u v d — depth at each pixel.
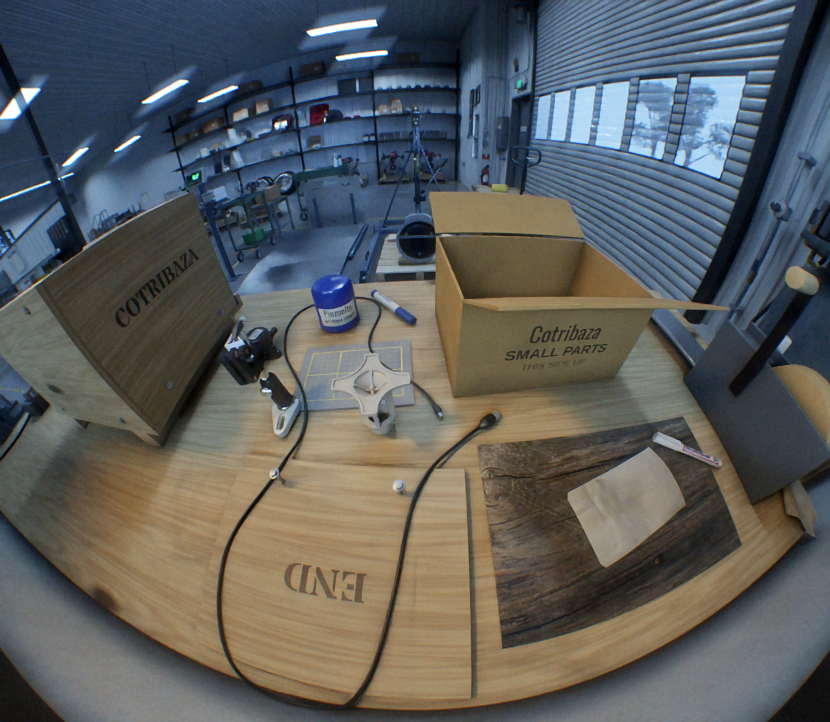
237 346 0.269
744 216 0.688
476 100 4.065
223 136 5.715
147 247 0.237
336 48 4.416
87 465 0.241
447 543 0.231
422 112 6.123
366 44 4.437
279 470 0.280
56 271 0.110
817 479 0.322
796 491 0.172
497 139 4.264
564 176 2.472
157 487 0.250
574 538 0.229
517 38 2.481
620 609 0.164
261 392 0.306
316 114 5.759
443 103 5.927
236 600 0.171
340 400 0.367
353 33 3.695
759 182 0.542
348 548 0.226
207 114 4.998
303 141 6.429
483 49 3.024
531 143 3.080
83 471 0.230
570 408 0.353
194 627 0.140
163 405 0.279
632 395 0.363
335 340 0.464
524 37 2.263
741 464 0.231
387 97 5.734
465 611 0.183
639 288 0.311
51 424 0.277
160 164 5.647
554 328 0.300
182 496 0.249
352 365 0.415
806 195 0.352
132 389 0.226
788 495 0.168
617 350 0.342
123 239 0.194
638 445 0.300
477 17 2.778
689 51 0.522
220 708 0.074
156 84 2.646
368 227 3.716
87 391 0.198
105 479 0.235
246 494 0.257
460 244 0.414
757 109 0.379
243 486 0.264
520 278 0.468
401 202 4.912
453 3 2.546
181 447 0.300
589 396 0.366
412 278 2.479
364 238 3.356
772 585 0.105
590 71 1.428
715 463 0.247
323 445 0.319
